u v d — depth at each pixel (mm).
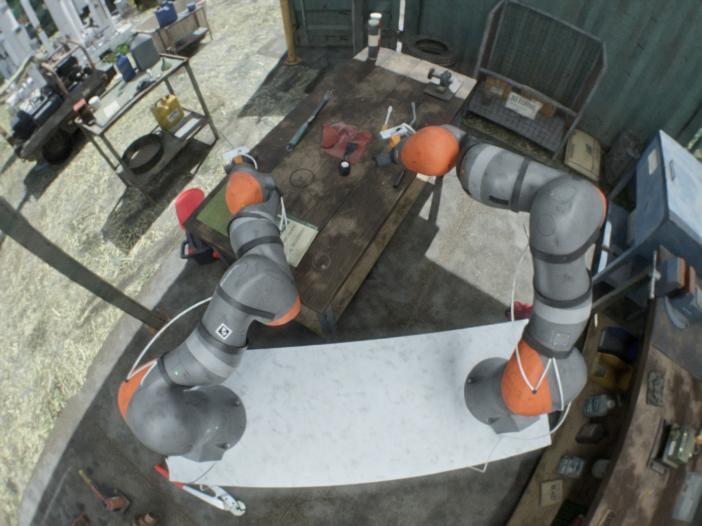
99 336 1951
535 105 2160
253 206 886
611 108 2186
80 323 1992
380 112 1475
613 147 2298
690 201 1167
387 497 1536
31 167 2802
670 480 690
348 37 3064
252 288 694
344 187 1292
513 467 1552
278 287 734
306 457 992
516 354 704
